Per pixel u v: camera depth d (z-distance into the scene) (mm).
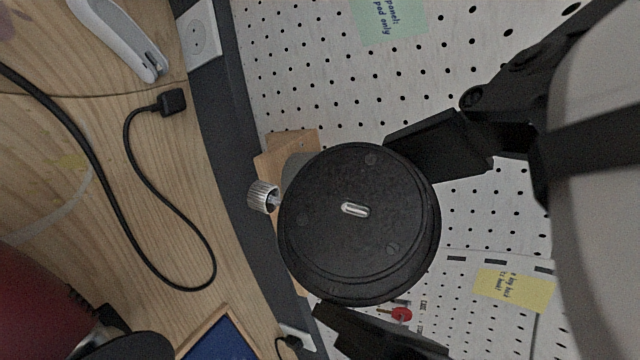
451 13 176
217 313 376
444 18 180
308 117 298
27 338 171
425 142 86
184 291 329
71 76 222
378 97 247
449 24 180
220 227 409
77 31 227
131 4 261
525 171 195
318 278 89
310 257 73
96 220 237
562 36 60
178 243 334
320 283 88
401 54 215
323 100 279
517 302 250
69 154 219
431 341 58
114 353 178
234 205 398
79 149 225
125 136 256
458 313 302
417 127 87
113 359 179
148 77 260
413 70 217
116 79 249
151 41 254
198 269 363
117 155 254
